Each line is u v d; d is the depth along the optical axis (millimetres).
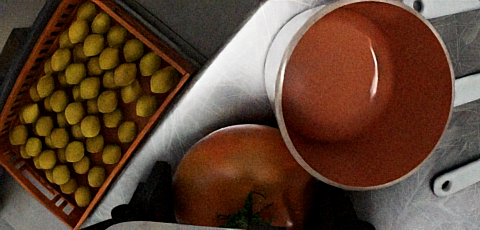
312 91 212
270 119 217
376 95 212
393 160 157
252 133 175
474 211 235
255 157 167
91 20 881
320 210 173
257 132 177
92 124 884
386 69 206
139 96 962
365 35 203
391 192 230
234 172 164
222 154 168
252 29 205
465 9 192
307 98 213
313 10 146
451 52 206
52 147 949
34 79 921
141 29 868
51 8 764
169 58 817
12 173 892
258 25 204
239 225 167
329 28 203
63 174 921
